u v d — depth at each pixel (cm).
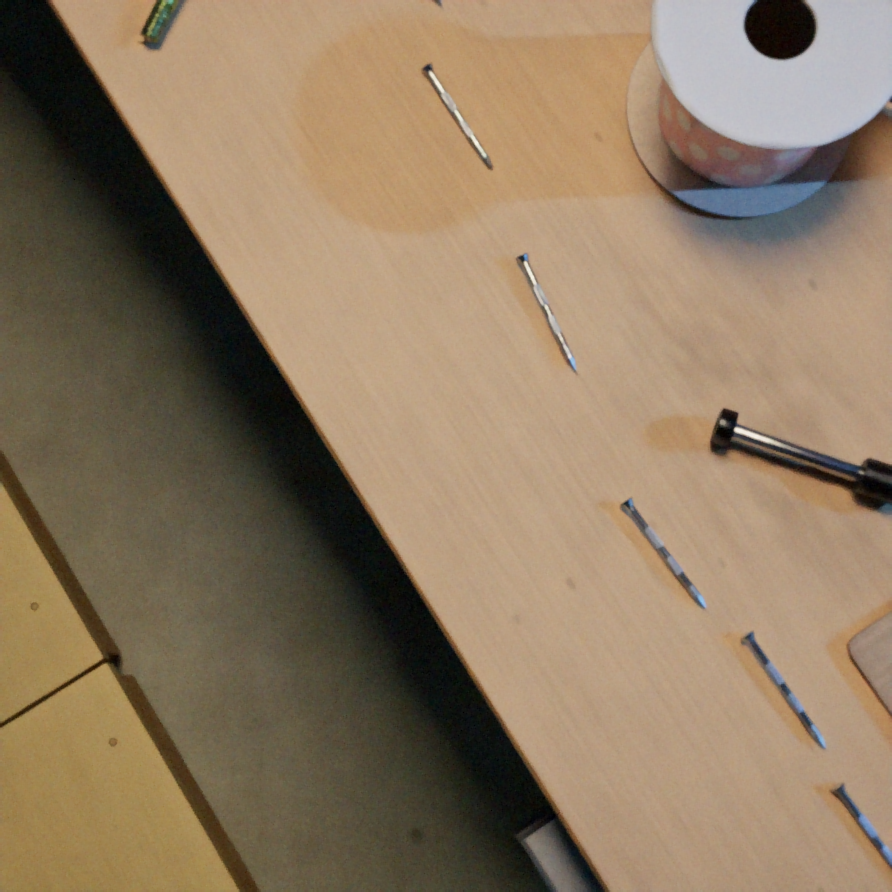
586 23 69.8
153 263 159.1
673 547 65.5
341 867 148.3
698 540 65.6
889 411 66.6
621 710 64.3
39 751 137.6
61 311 158.3
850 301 67.4
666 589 65.2
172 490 154.9
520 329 67.3
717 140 63.6
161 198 160.4
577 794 63.7
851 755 64.0
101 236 159.7
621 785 63.8
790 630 64.9
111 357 157.4
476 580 65.3
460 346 67.2
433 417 66.6
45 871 135.8
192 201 68.4
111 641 148.7
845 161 68.6
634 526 65.7
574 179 68.5
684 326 67.3
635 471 66.1
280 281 67.7
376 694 151.2
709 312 67.4
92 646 139.3
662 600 65.2
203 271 159.0
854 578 65.3
